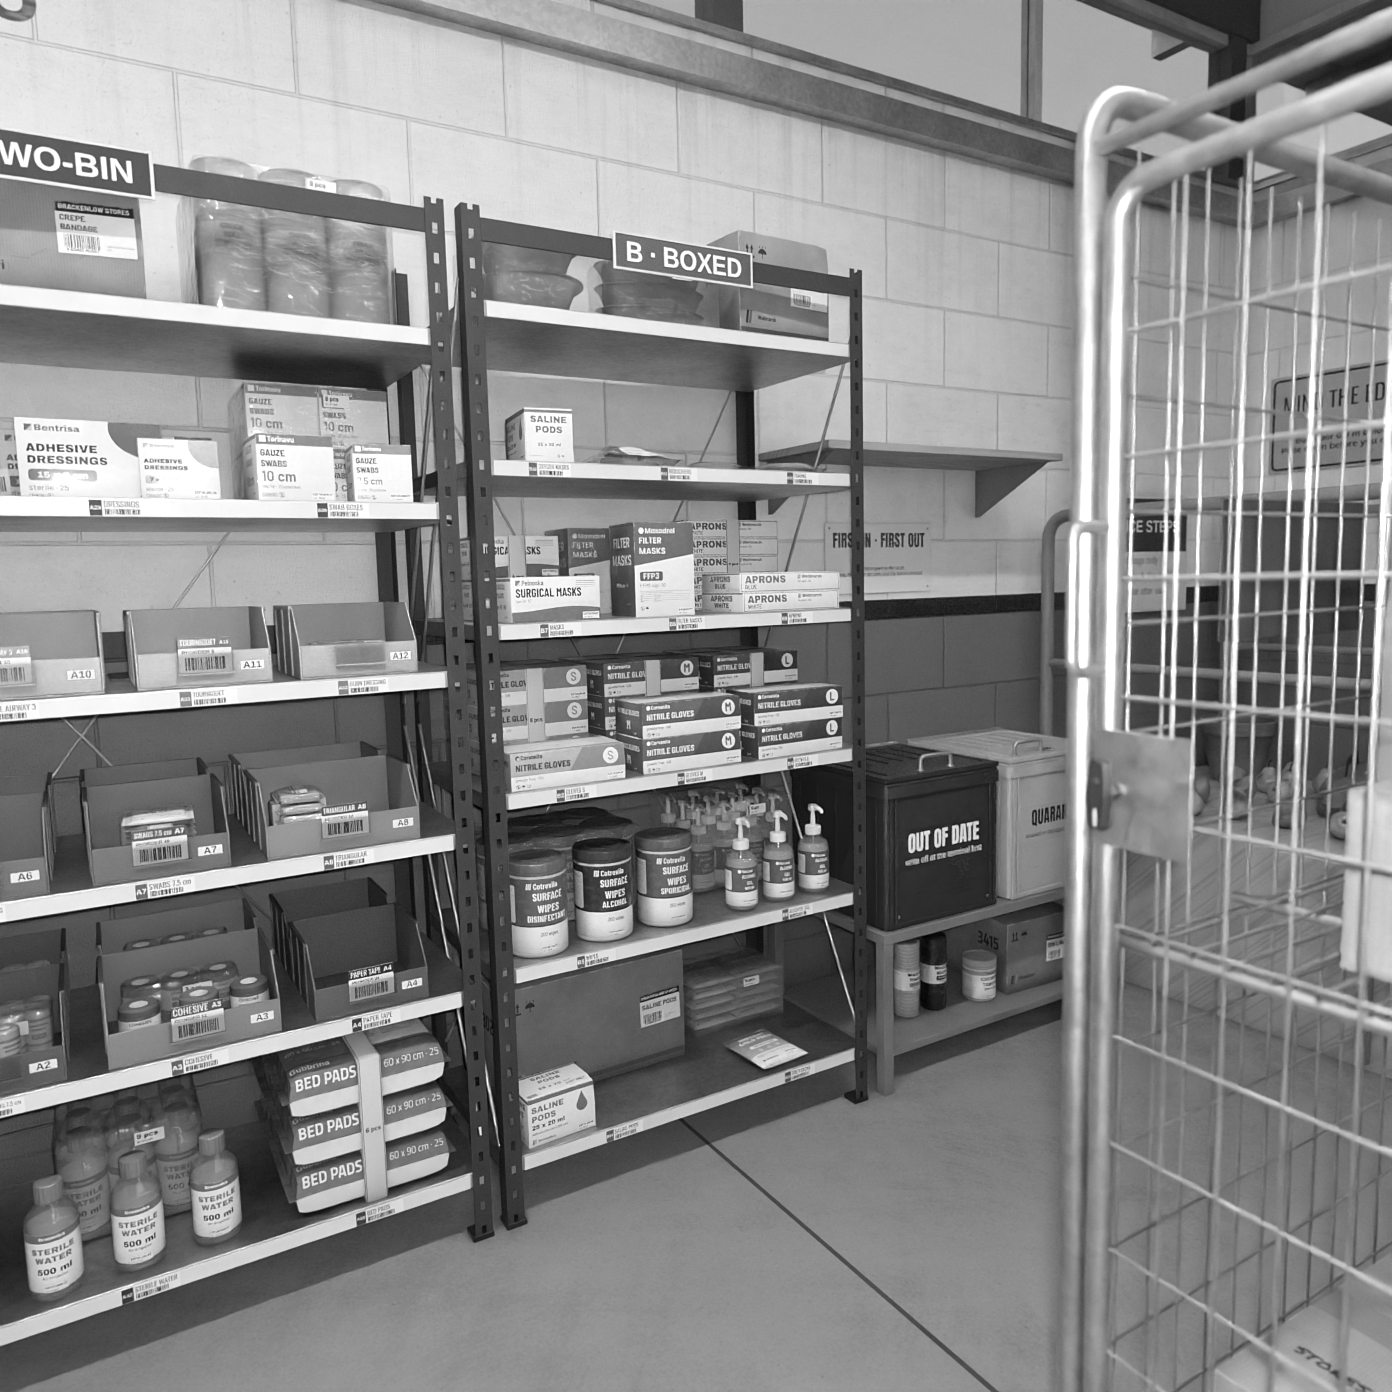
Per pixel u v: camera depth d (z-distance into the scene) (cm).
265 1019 174.6
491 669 189.0
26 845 172.1
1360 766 312.5
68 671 155.8
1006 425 319.0
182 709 206.5
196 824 185.2
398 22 217.2
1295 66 70.5
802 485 222.9
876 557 295.6
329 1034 179.1
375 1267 190.0
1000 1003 275.3
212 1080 215.0
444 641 233.0
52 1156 200.9
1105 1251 92.2
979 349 310.6
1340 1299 113.4
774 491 236.8
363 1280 186.5
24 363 184.7
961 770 254.2
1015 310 317.1
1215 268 366.3
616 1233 198.2
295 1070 181.5
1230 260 370.4
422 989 188.5
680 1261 189.6
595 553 228.1
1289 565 105.9
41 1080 158.3
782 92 261.6
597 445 248.5
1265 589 104.1
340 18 211.3
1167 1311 173.7
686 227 256.2
